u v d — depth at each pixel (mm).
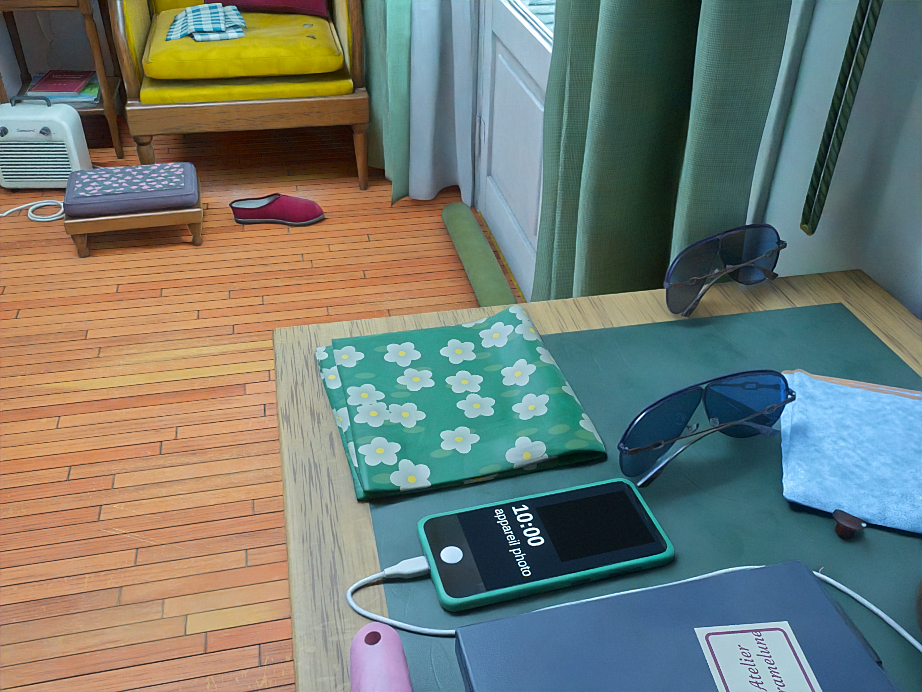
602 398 678
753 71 720
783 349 737
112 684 1313
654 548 543
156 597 1442
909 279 821
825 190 884
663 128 840
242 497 1631
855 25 810
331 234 2483
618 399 678
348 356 697
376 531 561
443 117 2561
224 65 2432
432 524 556
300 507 578
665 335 751
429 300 2207
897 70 809
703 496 593
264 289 2233
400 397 660
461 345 714
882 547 560
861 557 553
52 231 2460
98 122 3129
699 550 554
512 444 614
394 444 613
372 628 460
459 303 2198
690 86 843
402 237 2477
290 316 2134
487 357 705
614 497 579
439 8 2368
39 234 2445
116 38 2375
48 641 1372
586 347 734
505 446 614
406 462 600
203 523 1577
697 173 767
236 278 2275
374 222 2549
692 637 474
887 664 490
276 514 1597
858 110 866
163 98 2446
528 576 523
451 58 2471
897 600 526
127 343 2028
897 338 755
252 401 1862
